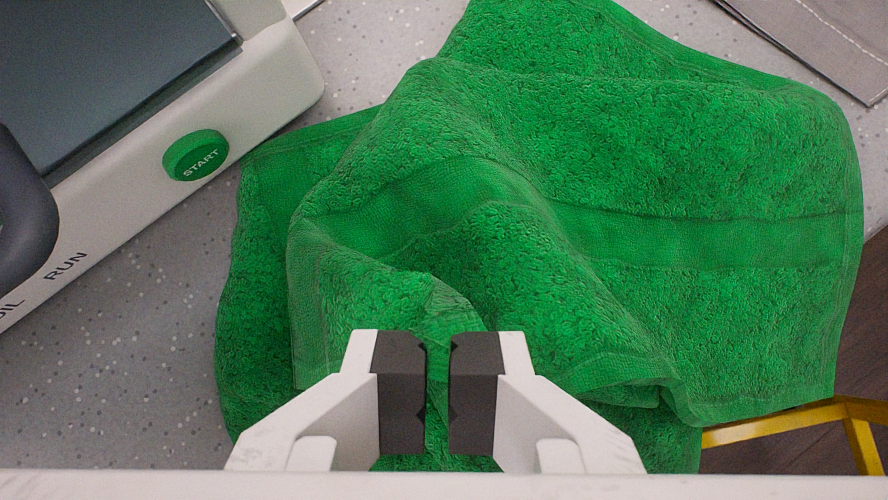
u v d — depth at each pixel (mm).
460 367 97
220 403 190
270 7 154
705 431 858
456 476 62
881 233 1090
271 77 173
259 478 61
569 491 60
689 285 190
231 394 185
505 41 201
